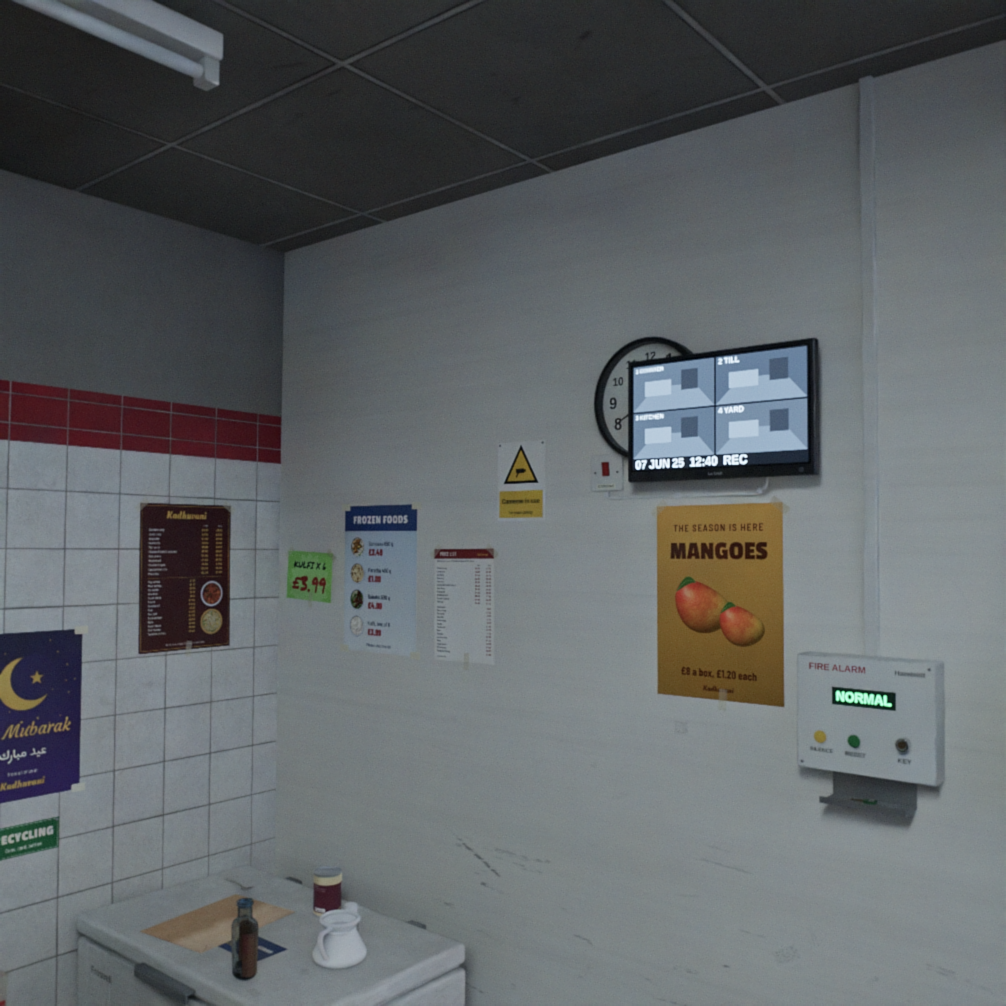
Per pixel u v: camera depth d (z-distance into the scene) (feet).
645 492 7.152
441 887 8.308
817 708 6.066
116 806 8.463
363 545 9.083
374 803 8.874
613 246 7.410
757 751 6.518
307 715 9.523
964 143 5.805
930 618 5.839
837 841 6.148
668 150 7.127
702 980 6.712
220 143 7.281
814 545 6.318
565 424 7.641
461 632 8.261
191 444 9.124
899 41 5.716
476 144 7.277
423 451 8.631
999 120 5.682
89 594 8.313
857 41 5.724
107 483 8.462
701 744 6.786
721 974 6.622
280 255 9.979
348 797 9.101
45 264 8.064
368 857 8.900
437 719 8.407
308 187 8.180
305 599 9.602
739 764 6.597
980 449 5.692
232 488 9.472
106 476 8.456
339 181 8.041
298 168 7.765
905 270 6.005
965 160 5.798
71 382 8.224
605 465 7.327
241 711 9.501
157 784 8.776
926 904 5.789
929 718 5.636
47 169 7.794
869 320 6.087
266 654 9.749
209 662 9.230
